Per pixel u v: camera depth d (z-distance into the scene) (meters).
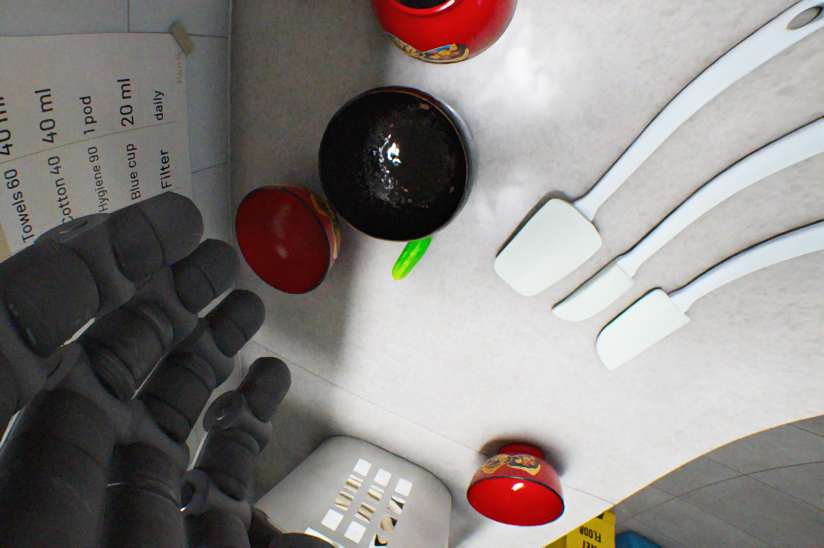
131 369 0.078
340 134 0.276
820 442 0.833
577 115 0.220
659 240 0.211
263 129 0.376
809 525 0.943
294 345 0.509
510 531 0.448
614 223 0.235
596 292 0.251
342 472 0.461
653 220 0.215
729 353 0.214
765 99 0.159
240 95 0.372
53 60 0.201
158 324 0.089
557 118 0.229
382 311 0.397
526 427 0.357
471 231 0.305
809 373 0.198
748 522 1.021
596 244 0.235
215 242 0.113
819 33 0.147
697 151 0.181
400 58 0.272
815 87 0.152
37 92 0.200
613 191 0.219
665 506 1.154
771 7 0.148
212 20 0.318
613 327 0.258
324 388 0.518
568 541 1.247
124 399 0.076
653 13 0.166
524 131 0.247
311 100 0.331
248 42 0.337
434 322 0.366
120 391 0.074
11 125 0.192
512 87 0.237
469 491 0.359
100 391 0.069
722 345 0.214
